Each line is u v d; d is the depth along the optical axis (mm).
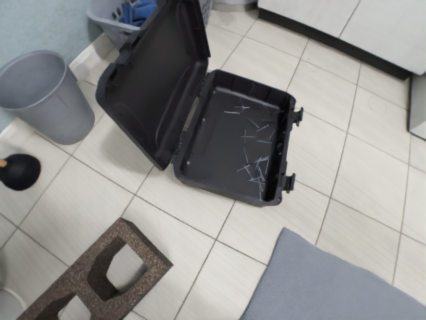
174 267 648
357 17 845
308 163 804
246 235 695
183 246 674
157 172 766
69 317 572
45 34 685
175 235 686
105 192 729
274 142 823
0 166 691
